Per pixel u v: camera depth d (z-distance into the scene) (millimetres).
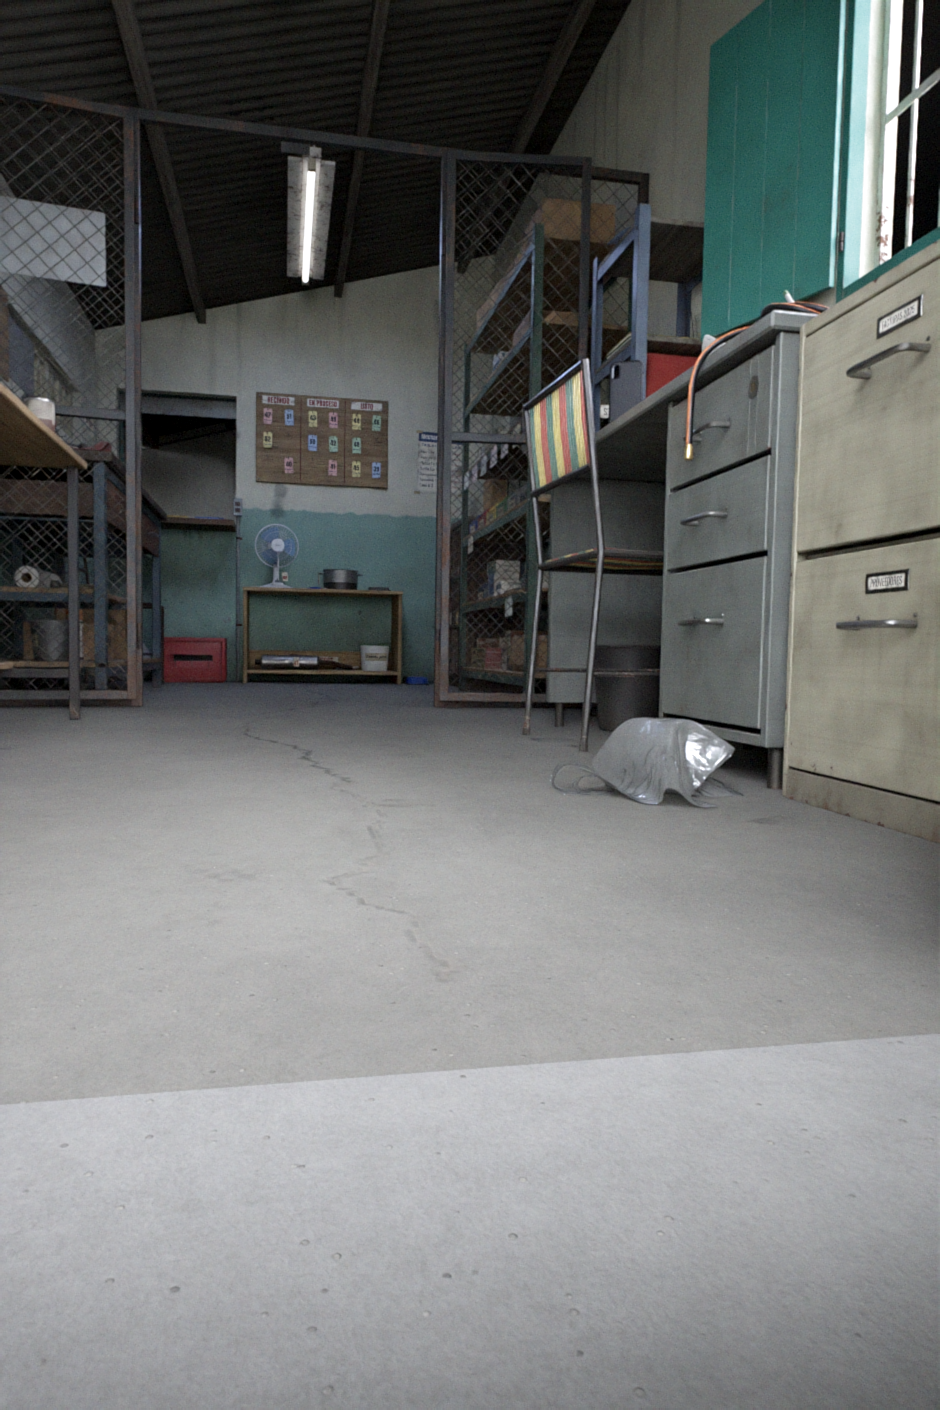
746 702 1486
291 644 5825
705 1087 449
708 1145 396
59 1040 491
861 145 2211
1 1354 274
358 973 599
